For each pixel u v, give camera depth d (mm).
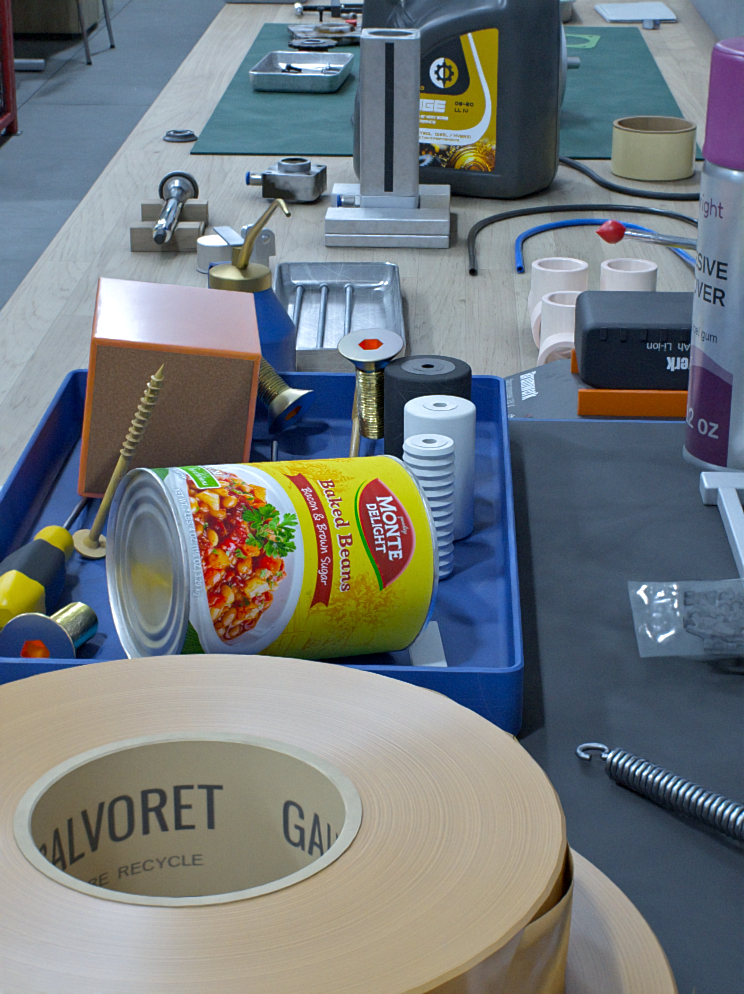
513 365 1538
